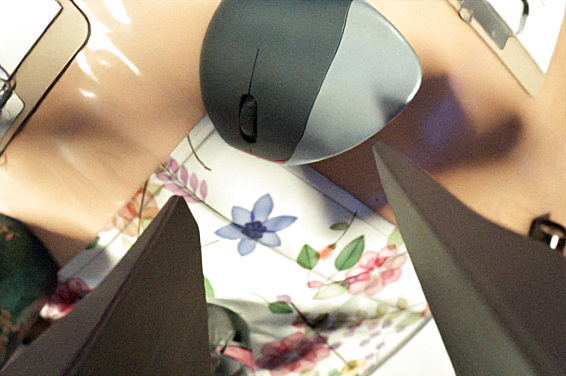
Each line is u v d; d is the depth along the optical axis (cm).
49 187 14.1
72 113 14.9
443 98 16.2
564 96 16.7
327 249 14.3
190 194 14.5
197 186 14.6
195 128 15.1
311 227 14.5
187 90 15.5
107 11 15.9
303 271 14.0
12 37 14.7
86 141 14.7
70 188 14.2
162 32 15.9
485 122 16.1
